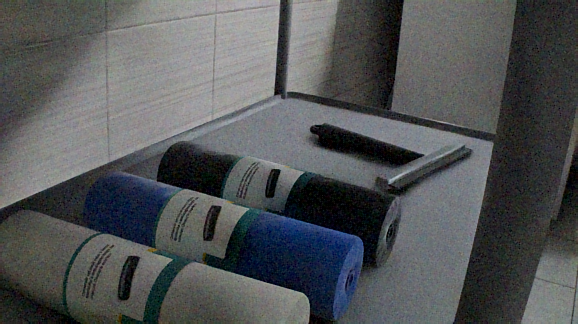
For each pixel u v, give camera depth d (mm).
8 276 416
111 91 929
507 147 161
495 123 1750
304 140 855
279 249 439
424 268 538
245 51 1263
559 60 145
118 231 496
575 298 1382
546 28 144
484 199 174
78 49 843
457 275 529
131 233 490
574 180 2166
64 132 859
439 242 587
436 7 1729
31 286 408
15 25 729
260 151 800
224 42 1183
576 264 1545
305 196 530
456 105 1794
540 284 1441
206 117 1192
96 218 504
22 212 442
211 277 379
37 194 603
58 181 871
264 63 1348
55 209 599
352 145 825
